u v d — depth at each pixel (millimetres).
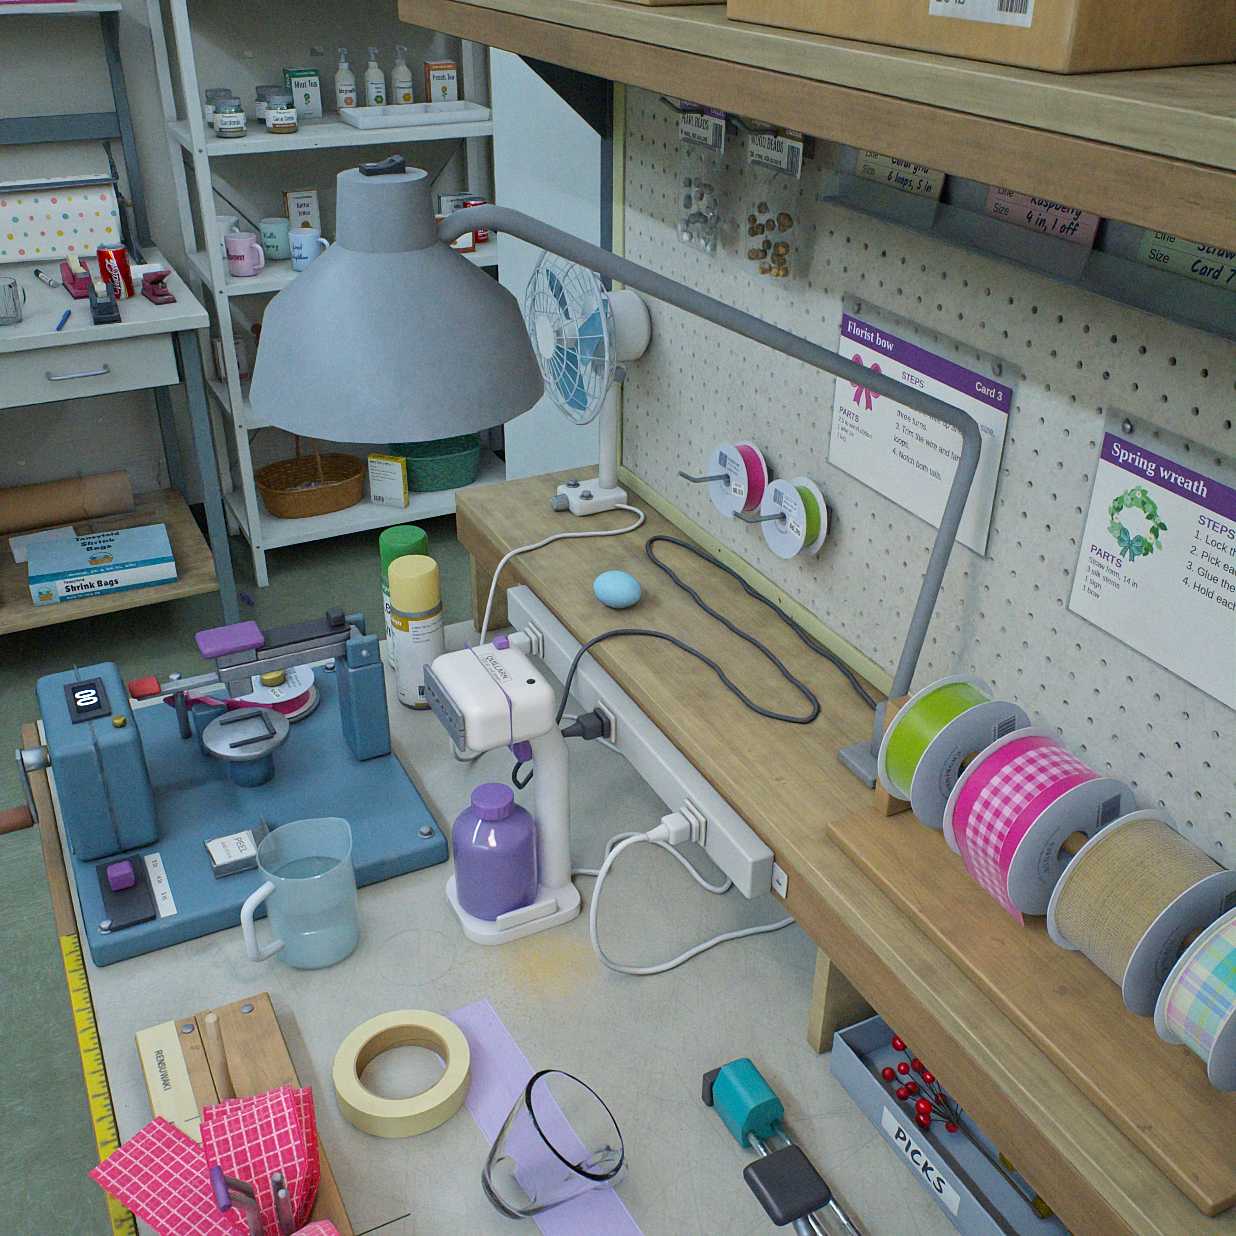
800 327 1199
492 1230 944
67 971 1163
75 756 1186
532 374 732
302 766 1385
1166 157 535
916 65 654
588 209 1635
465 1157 998
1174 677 887
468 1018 1119
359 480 3800
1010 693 1045
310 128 3300
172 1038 1059
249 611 3557
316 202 3569
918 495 1092
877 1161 998
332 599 3620
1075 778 863
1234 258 756
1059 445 937
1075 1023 841
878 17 706
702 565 1429
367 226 681
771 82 768
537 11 1030
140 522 3581
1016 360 957
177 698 1400
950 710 939
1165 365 837
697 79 840
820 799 1066
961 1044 863
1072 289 894
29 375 2832
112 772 1210
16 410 3576
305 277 702
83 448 3704
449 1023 1082
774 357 1250
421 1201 964
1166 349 834
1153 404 853
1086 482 921
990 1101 847
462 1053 1055
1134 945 777
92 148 3370
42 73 3244
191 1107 1000
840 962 986
